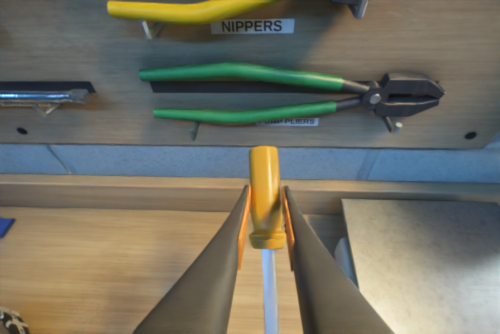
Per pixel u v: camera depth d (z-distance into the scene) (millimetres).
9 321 264
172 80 230
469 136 259
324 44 200
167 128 273
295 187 323
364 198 328
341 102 225
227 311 80
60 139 294
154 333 63
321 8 181
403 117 248
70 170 372
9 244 349
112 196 353
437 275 251
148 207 371
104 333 279
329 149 308
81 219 370
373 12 182
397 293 242
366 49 201
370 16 184
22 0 186
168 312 69
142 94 243
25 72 231
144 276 316
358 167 330
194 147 317
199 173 355
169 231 354
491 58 202
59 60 220
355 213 298
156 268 322
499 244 269
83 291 307
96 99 249
